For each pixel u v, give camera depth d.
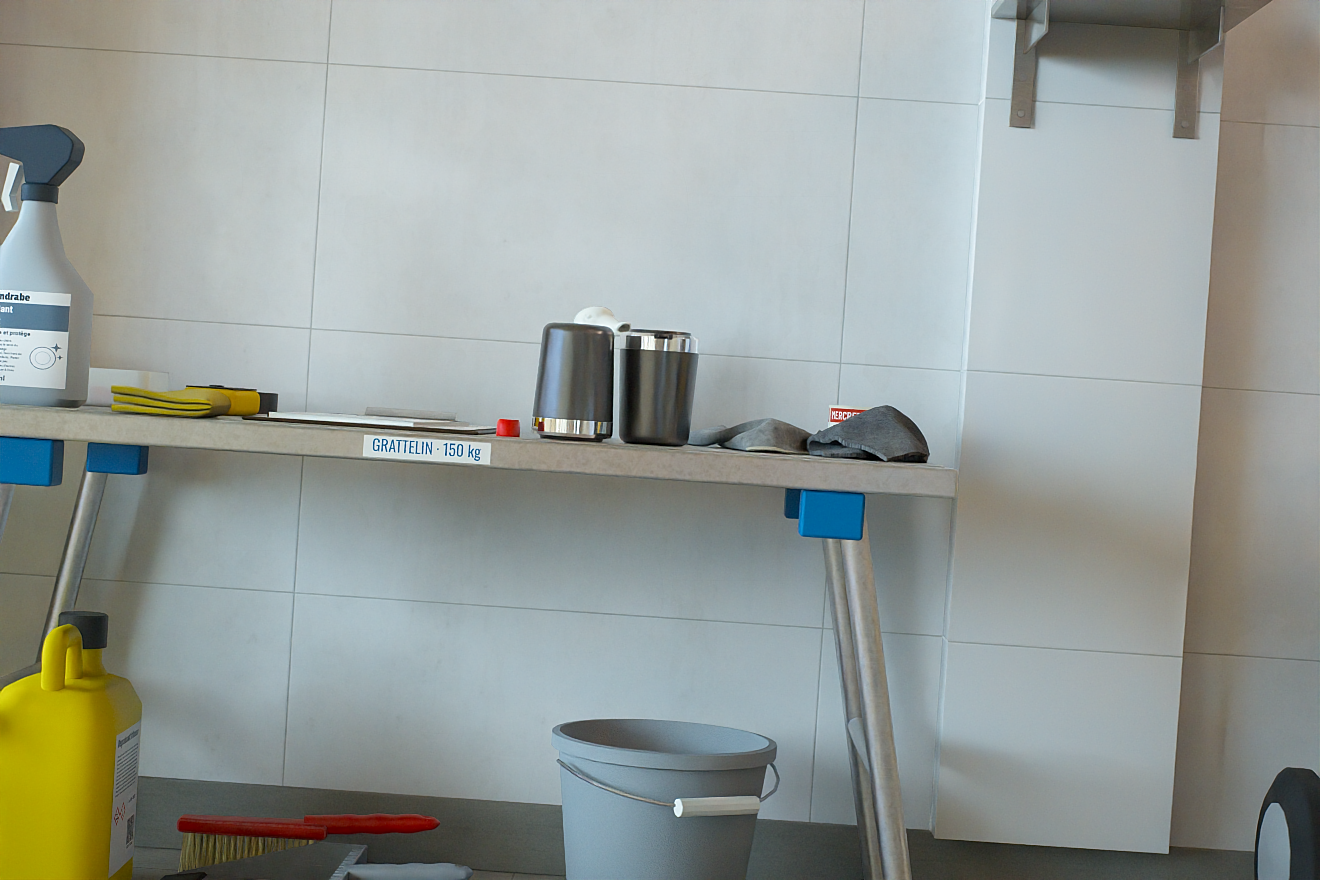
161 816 2.475
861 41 2.455
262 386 2.472
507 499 2.470
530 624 2.473
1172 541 2.404
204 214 2.469
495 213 2.465
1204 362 2.456
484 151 2.463
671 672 2.471
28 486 2.478
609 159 2.461
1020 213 2.400
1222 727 2.463
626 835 2.155
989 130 2.399
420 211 2.466
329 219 2.467
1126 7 2.285
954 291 2.458
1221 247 2.453
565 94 2.461
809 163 2.458
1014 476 2.405
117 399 2.072
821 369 2.462
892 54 2.455
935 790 2.432
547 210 2.464
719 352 2.464
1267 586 2.459
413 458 2.055
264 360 2.472
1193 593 2.461
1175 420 2.402
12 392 2.111
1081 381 2.402
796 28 2.456
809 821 2.472
